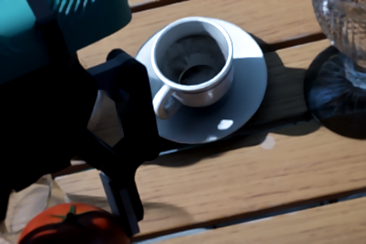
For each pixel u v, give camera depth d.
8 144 0.306
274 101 0.525
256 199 0.495
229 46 0.480
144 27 0.570
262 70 0.523
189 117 0.521
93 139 0.334
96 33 0.246
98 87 0.338
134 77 0.337
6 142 0.306
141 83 0.342
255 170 0.504
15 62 0.233
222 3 0.569
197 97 0.484
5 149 0.307
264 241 0.481
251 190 0.498
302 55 0.538
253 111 0.510
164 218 0.499
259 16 0.559
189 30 0.505
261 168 0.504
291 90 0.527
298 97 0.524
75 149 0.330
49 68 0.286
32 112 0.316
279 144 0.510
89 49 0.569
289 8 0.558
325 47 0.538
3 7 0.241
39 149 0.326
